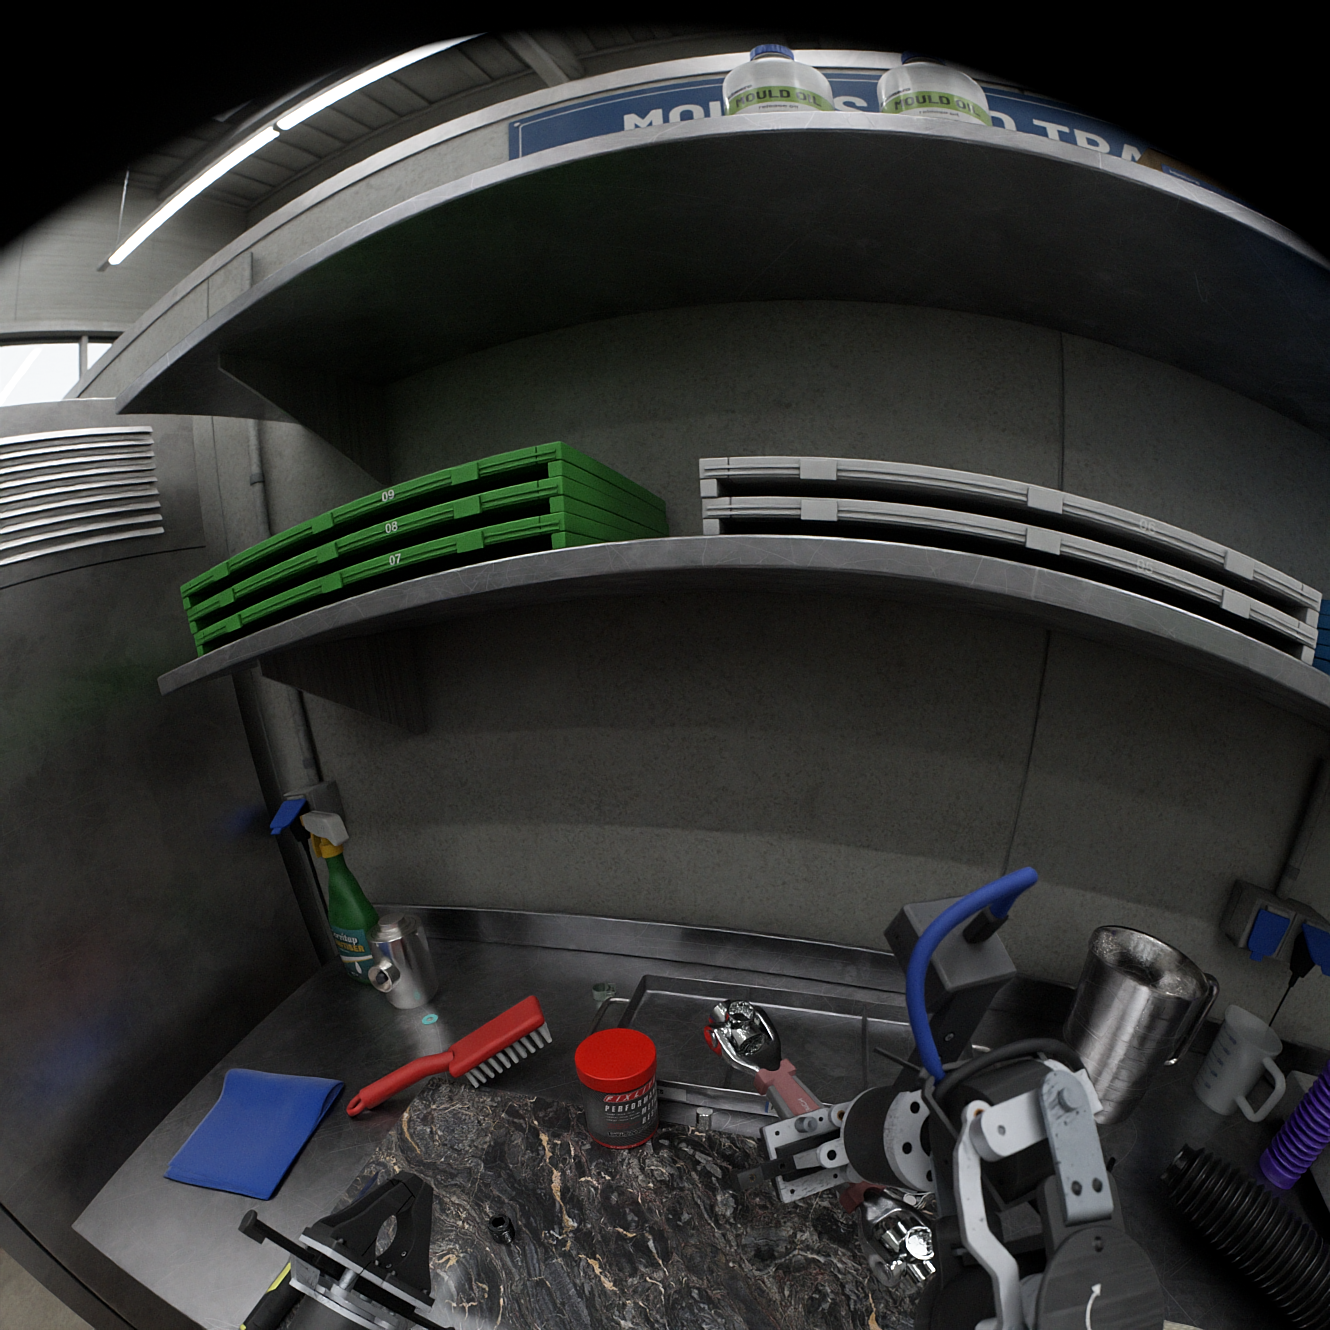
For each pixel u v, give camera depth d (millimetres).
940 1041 246
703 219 156
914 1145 274
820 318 290
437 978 830
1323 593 268
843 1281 475
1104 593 243
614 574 338
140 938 657
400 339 299
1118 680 470
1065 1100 188
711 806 744
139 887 636
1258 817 485
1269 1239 373
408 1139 615
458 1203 551
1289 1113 530
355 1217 330
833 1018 744
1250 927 528
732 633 586
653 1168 577
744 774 703
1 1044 469
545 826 827
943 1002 227
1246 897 526
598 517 357
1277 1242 367
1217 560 193
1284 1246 362
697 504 486
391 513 346
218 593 385
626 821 791
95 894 569
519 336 345
